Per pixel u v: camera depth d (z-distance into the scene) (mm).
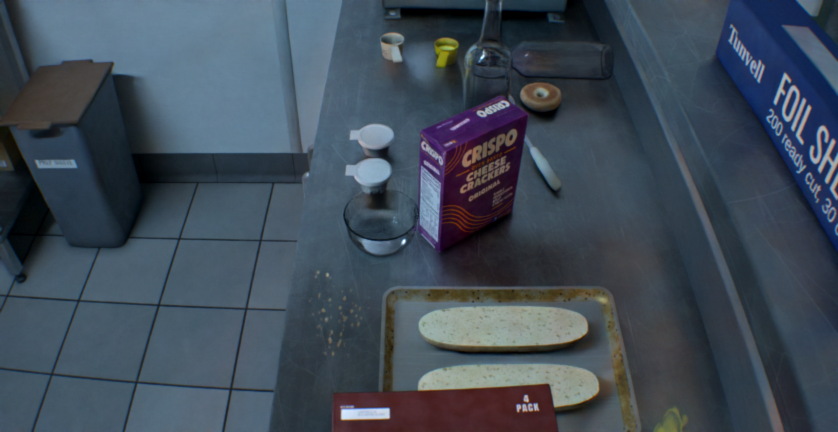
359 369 938
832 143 363
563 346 941
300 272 1065
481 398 594
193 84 2270
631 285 1052
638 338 977
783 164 420
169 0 2040
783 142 421
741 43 472
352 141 1304
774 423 756
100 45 2145
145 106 2330
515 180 1109
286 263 2263
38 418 1781
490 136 995
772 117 434
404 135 1319
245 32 2133
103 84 2030
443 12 1688
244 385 1915
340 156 1271
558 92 1389
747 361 838
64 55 2165
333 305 1019
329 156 1271
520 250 1105
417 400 592
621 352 937
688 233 1069
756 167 417
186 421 1817
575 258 1094
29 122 1857
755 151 430
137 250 2288
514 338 937
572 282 1057
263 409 1859
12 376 1879
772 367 325
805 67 401
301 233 1126
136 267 2231
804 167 395
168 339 2022
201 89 2286
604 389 910
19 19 2053
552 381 886
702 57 516
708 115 458
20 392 1840
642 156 1286
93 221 2190
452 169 983
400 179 1226
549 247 1111
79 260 2245
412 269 1074
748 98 467
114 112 2154
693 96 474
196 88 2282
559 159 1274
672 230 1141
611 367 936
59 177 2039
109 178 2141
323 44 2171
